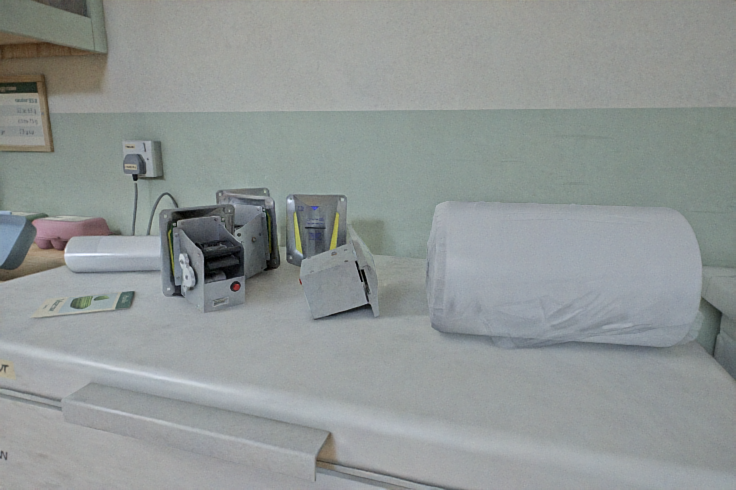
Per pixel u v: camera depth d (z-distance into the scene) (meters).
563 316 0.465
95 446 0.494
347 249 0.623
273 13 0.974
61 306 0.603
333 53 0.953
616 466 0.330
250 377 0.437
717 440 0.352
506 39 0.852
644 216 0.475
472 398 0.405
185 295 0.635
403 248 0.992
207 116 1.070
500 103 0.877
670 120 0.800
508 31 0.848
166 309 0.608
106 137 1.168
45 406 0.509
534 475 0.345
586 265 0.452
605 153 0.840
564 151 0.860
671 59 0.783
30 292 0.669
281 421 0.406
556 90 0.844
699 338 0.855
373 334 0.537
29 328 0.543
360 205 1.001
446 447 0.363
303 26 0.960
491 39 0.859
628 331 0.467
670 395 0.414
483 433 0.360
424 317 0.591
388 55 0.921
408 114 0.932
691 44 0.771
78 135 1.193
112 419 0.421
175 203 1.136
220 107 1.056
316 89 0.979
